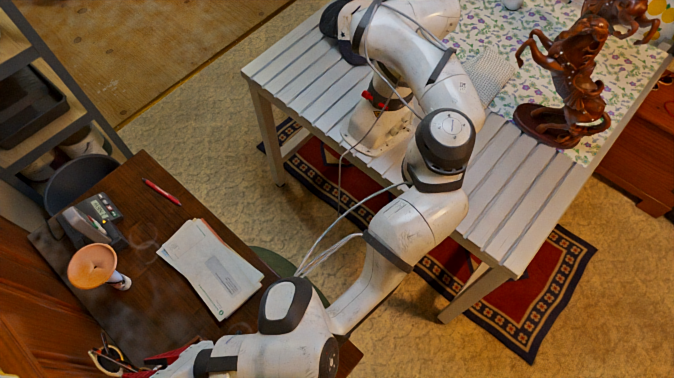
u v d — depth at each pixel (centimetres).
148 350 92.2
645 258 181.2
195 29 246.0
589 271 178.6
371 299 74.7
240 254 102.3
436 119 72.1
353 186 197.1
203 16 251.0
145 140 210.1
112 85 226.5
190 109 219.0
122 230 105.3
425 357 163.0
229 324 94.7
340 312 75.2
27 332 64.0
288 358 58.5
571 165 116.2
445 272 177.8
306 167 201.6
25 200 154.5
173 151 207.0
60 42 241.2
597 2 118.2
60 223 101.9
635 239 185.2
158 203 108.7
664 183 175.3
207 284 97.1
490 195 110.7
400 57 86.9
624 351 164.0
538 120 119.4
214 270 98.6
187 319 95.2
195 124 214.5
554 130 117.8
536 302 172.0
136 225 105.9
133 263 101.3
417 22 84.6
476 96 81.7
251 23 248.2
